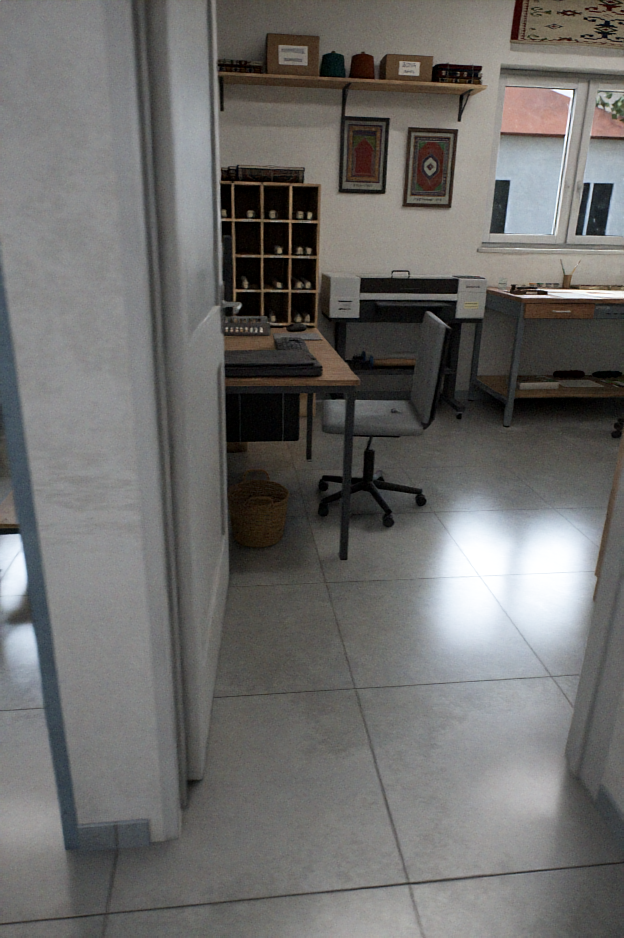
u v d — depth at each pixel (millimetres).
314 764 1623
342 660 2014
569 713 1815
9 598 2301
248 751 1658
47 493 1112
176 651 1342
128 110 930
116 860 1368
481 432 4305
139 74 983
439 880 1342
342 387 2368
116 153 947
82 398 1063
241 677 1928
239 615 2233
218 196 1939
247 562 2583
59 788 1329
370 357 4569
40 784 1547
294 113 4304
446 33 4247
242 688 1883
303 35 3953
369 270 4711
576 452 3959
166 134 1080
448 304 4231
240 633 2135
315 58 4001
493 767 1627
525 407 4938
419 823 1469
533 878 1350
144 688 1272
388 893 1313
